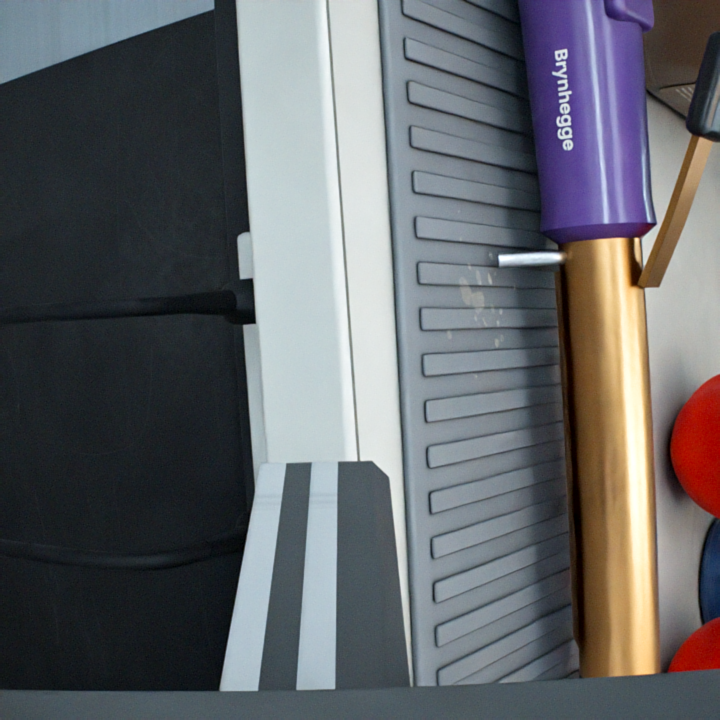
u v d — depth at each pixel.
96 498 0.836
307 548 0.107
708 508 0.414
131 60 0.780
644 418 0.312
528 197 0.335
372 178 0.276
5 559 0.917
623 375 0.308
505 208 0.326
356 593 0.098
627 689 0.065
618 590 0.311
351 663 0.087
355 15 0.273
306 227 0.270
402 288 0.280
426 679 0.284
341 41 0.268
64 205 0.835
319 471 0.125
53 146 0.839
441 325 0.292
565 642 0.348
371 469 0.125
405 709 0.064
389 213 0.282
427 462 0.287
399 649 0.091
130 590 0.820
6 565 0.917
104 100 0.800
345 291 0.266
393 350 0.281
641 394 0.311
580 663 0.324
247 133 0.279
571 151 0.304
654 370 0.426
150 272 0.781
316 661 0.087
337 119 0.265
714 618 0.461
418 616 0.282
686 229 0.464
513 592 0.321
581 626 0.320
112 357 0.812
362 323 0.271
